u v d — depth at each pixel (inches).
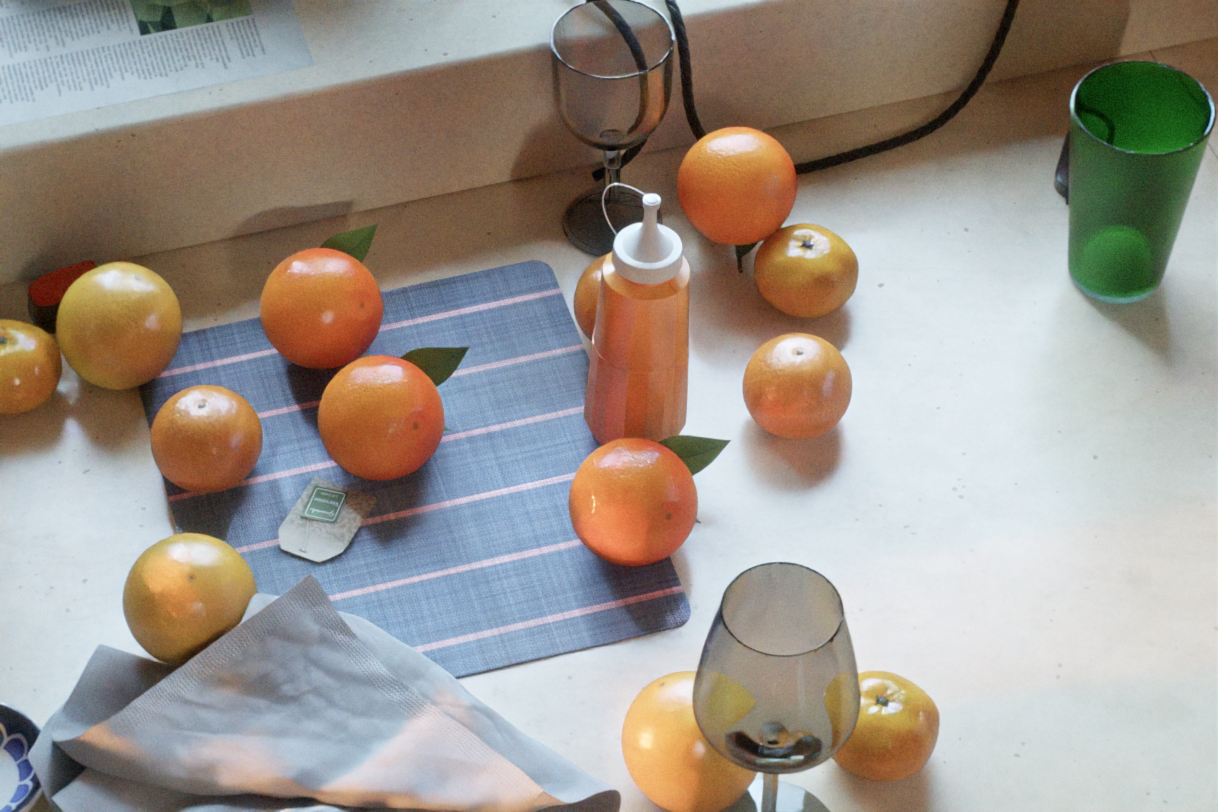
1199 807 69.44
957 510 75.33
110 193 79.34
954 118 84.72
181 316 77.32
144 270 76.90
